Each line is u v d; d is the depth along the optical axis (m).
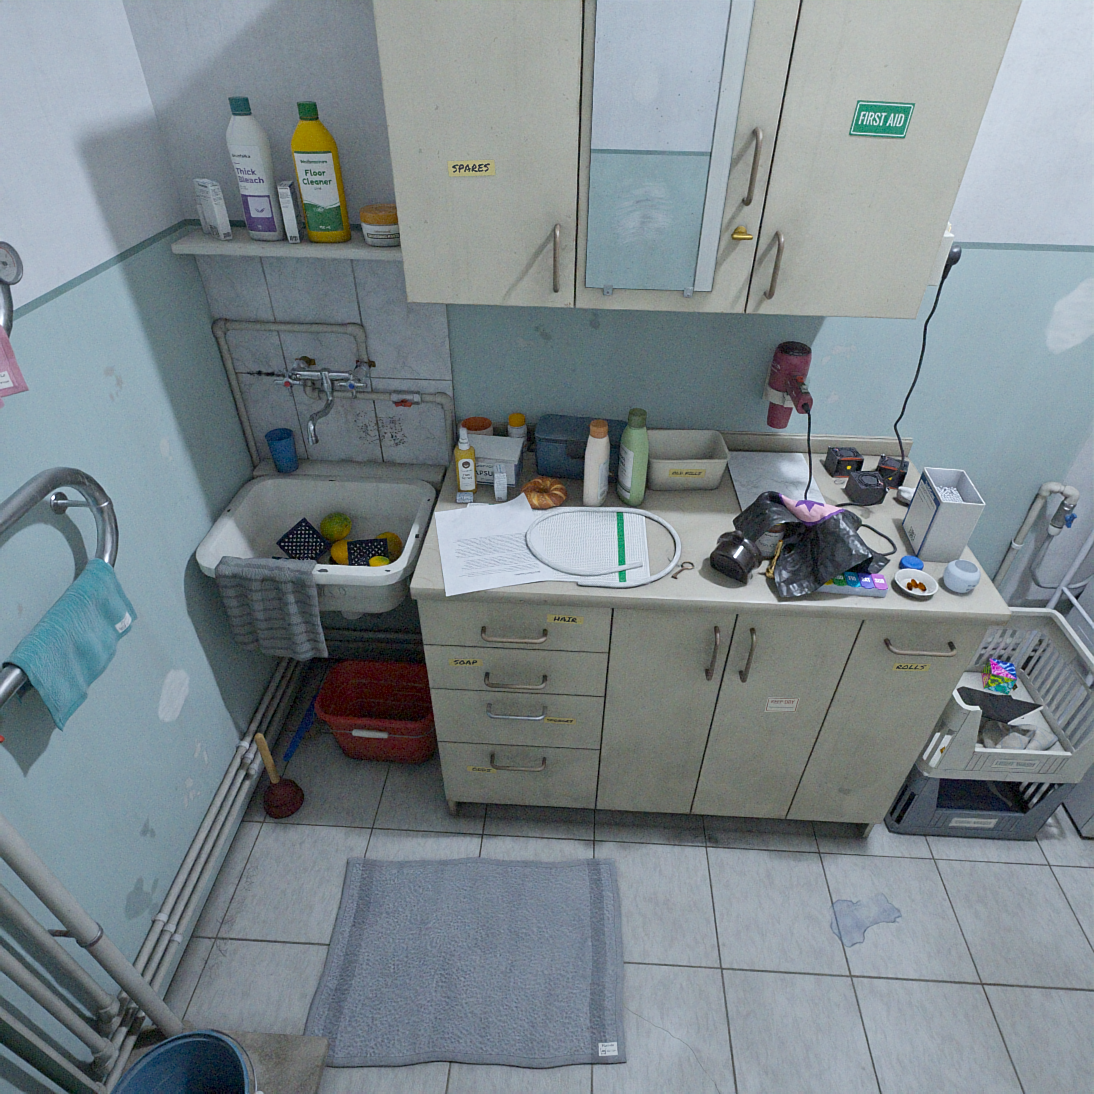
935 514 1.403
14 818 1.140
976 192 1.440
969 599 1.378
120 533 1.373
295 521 1.887
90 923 1.200
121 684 1.396
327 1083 1.472
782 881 1.825
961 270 1.534
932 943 1.710
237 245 1.440
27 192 1.113
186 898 1.617
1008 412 1.733
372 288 1.613
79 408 1.247
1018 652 1.978
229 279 1.616
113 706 1.374
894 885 1.821
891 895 1.801
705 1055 1.522
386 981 1.619
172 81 1.389
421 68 1.039
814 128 1.061
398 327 1.667
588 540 1.503
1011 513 1.913
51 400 1.181
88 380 1.267
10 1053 1.153
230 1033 1.505
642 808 1.853
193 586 1.643
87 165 1.242
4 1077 1.142
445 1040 1.529
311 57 1.354
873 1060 1.520
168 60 1.368
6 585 1.104
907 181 1.098
